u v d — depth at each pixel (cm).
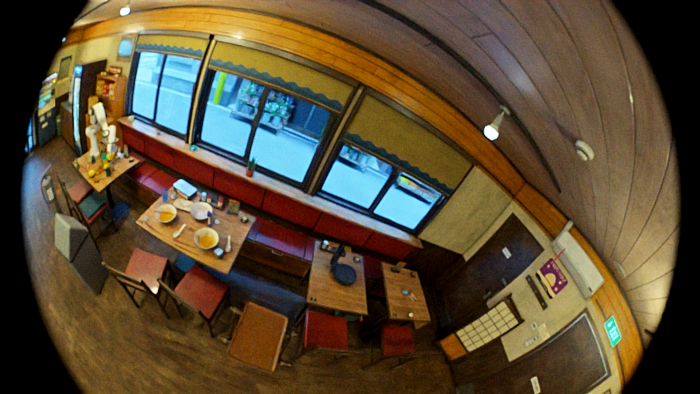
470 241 269.6
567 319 89.3
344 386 140.6
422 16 46.7
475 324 186.9
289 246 207.6
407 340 171.6
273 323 105.7
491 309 174.9
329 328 151.6
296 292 211.3
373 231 242.8
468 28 38.0
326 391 129.8
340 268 175.7
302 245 218.3
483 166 199.0
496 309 170.1
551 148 65.9
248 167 180.1
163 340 87.1
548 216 162.9
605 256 63.8
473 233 260.3
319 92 155.8
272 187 192.6
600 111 16.3
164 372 65.1
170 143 153.8
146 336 76.7
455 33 46.0
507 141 132.8
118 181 137.9
